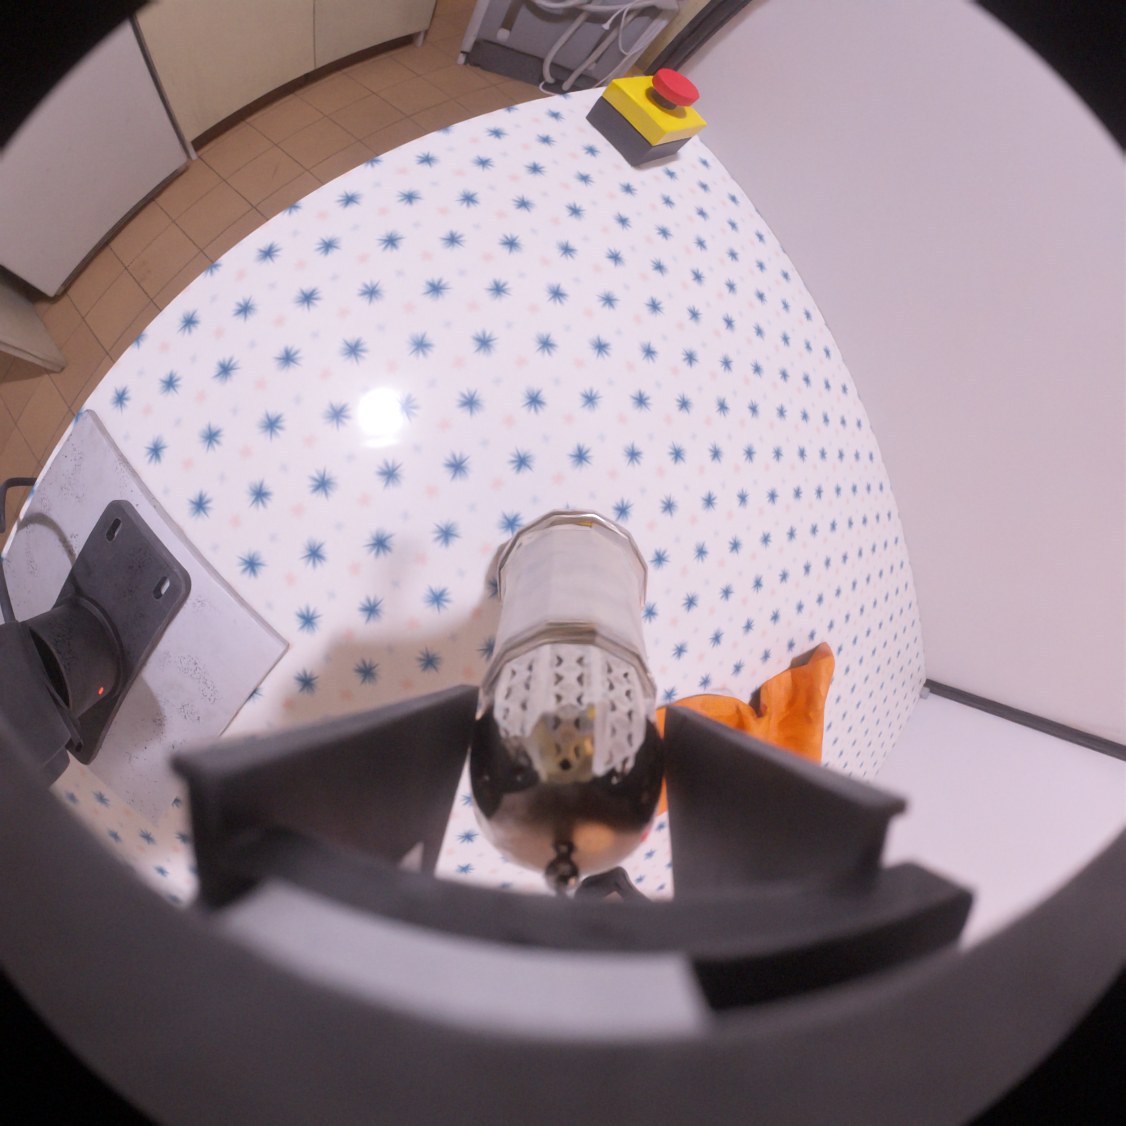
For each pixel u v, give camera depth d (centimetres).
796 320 34.3
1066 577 26.2
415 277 21.3
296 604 21.5
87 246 42.6
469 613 25.8
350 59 62.6
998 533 33.6
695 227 28.4
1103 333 10.5
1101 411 14.4
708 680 34.8
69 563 13.7
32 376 47.8
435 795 6.2
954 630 49.9
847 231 25.9
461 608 25.6
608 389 27.4
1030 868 24.8
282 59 42.9
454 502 24.5
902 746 59.8
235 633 19.3
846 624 43.8
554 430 26.3
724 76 19.2
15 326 31.0
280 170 70.8
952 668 55.0
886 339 31.8
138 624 15.8
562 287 25.0
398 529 23.5
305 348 19.6
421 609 24.6
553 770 6.4
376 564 23.2
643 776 6.8
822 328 36.2
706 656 34.3
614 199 25.3
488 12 55.1
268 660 20.2
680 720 7.9
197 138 50.6
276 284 17.9
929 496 40.6
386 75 72.2
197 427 17.6
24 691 6.4
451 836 27.3
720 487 32.3
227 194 65.9
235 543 19.6
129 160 33.5
